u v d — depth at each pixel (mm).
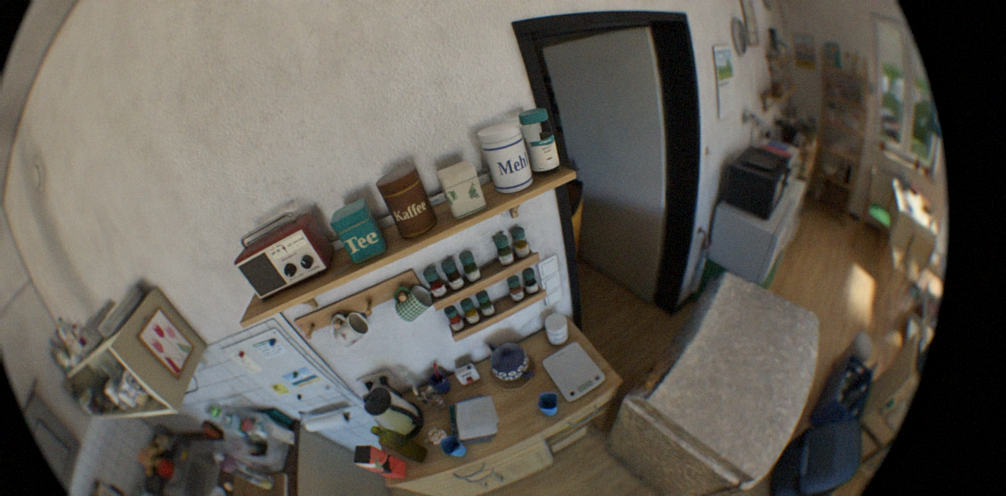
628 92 1288
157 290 546
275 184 618
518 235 832
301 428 941
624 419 758
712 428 420
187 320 638
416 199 580
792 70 1283
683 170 1199
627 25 853
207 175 537
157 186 475
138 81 338
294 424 920
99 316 358
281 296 572
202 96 458
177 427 769
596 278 2333
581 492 926
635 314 1842
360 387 978
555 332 988
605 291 2166
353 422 1058
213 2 364
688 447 460
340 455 1057
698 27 807
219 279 643
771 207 891
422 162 721
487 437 777
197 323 657
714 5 783
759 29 969
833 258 935
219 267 632
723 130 1113
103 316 382
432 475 687
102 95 269
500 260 871
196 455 686
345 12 513
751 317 614
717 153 1157
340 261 630
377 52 579
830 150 1023
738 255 1163
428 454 765
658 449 602
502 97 715
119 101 320
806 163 1067
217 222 589
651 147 1324
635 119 1340
